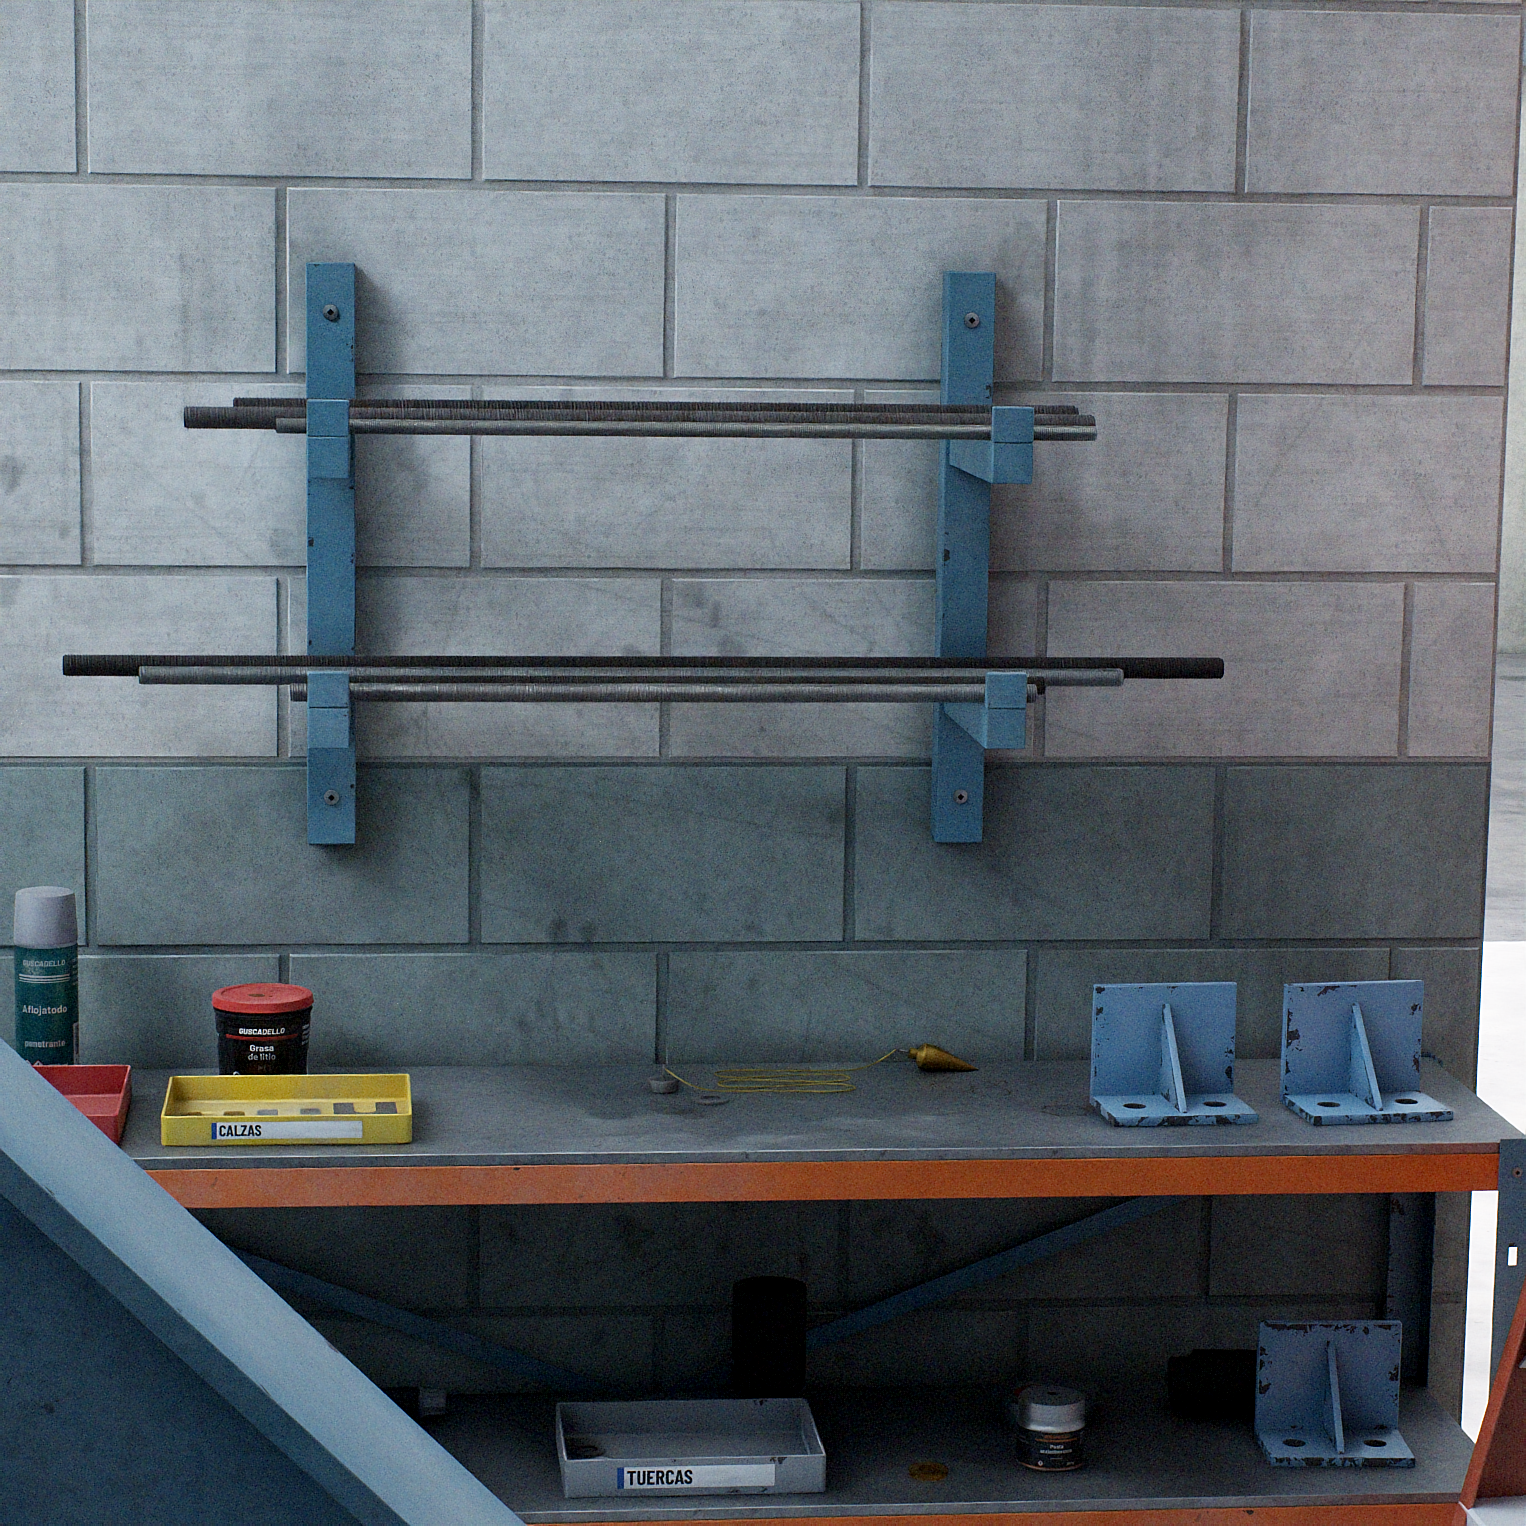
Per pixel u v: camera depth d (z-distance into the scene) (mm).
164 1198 1697
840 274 3854
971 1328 4042
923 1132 3657
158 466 3808
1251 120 3875
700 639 3896
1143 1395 3993
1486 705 3998
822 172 3836
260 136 3769
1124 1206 4016
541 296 3824
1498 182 3913
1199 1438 3856
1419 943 4034
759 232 3838
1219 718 3969
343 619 3810
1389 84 3885
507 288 3819
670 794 3917
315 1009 3911
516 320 3825
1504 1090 7650
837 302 3858
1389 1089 3818
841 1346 4029
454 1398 3946
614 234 3823
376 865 3895
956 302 3829
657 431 3584
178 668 3698
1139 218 3878
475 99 3790
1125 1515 3672
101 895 3869
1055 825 3967
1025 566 3921
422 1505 1633
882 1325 4031
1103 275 3883
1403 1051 3815
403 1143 3580
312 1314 3964
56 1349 1635
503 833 3904
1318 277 3908
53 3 3728
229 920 3887
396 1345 3976
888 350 3871
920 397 3882
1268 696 3971
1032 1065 3952
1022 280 3875
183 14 3743
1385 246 3911
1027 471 3590
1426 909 4026
